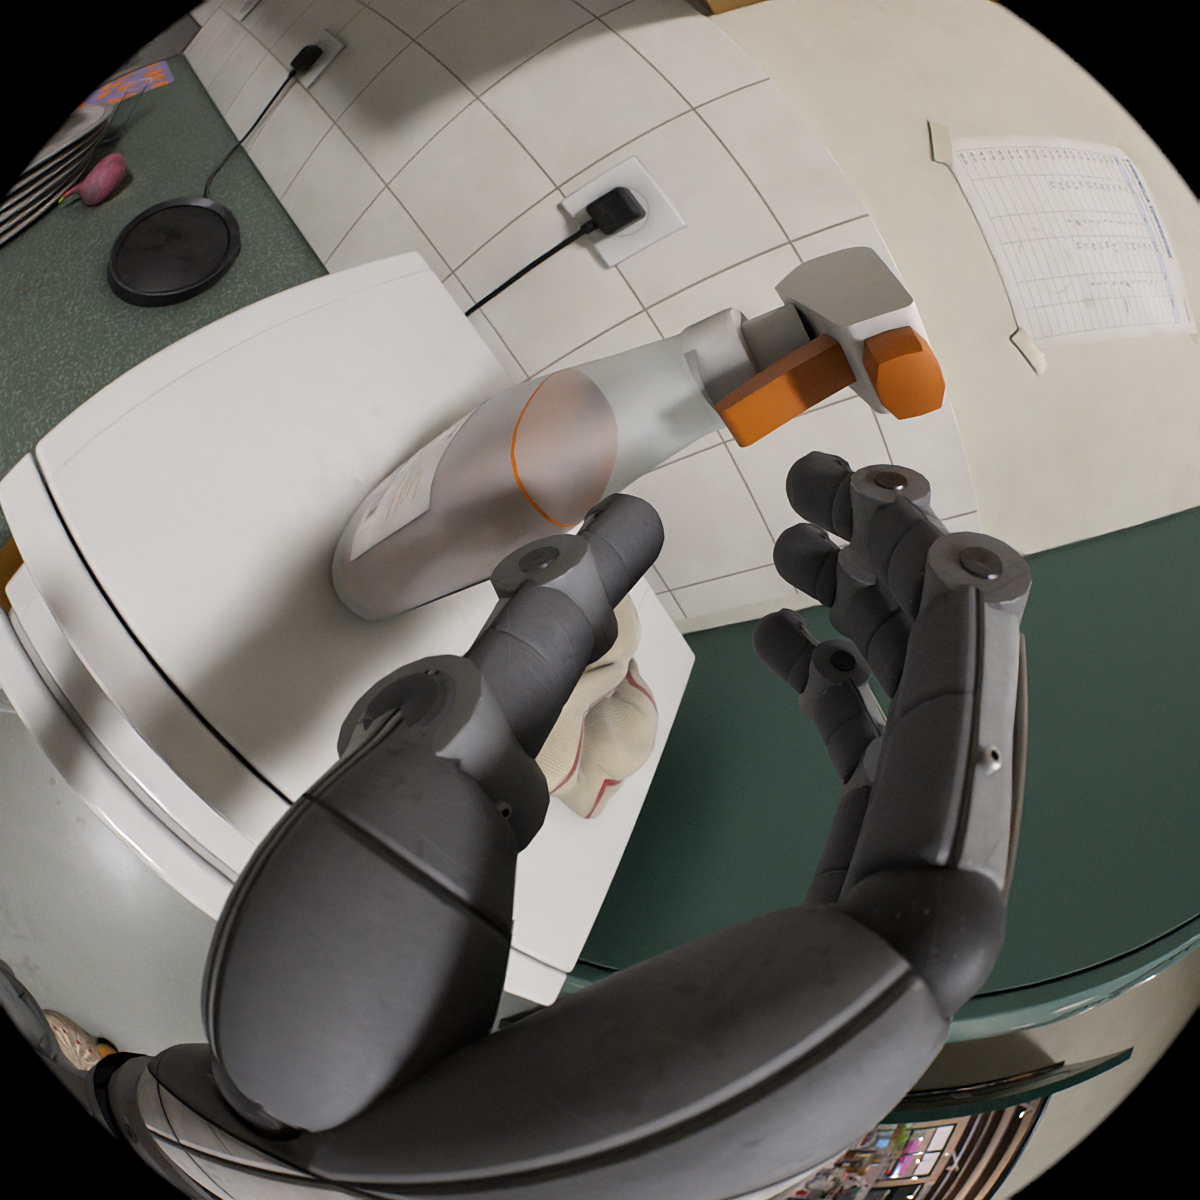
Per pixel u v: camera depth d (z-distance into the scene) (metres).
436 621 0.285
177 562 0.171
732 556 0.562
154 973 0.562
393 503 0.198
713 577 0.592
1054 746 0.262
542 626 0.075
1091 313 0.216
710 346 0.131
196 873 0.304
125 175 0.165
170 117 0.184
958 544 0.060
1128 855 0.150
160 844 0.284
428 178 0.363
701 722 0.537
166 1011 0.522
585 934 0.314
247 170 0.351
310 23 0.159
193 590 0.177
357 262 0.455
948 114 0.164
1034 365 0.288
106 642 0.137
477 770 0.056
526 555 0.090
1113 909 0.133
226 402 0.196
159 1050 0.412
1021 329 0.274
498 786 0.059
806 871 0.336
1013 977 0.161
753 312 0.378
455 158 0.342
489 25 0.208
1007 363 0.305
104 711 0.271
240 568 0.198
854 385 0.116
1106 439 0.281
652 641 0.453
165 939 0.644
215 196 0.321
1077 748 0.244
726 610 0.631
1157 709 0.194
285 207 0.409
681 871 0.402
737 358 0.128
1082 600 0.320
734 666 0.577
